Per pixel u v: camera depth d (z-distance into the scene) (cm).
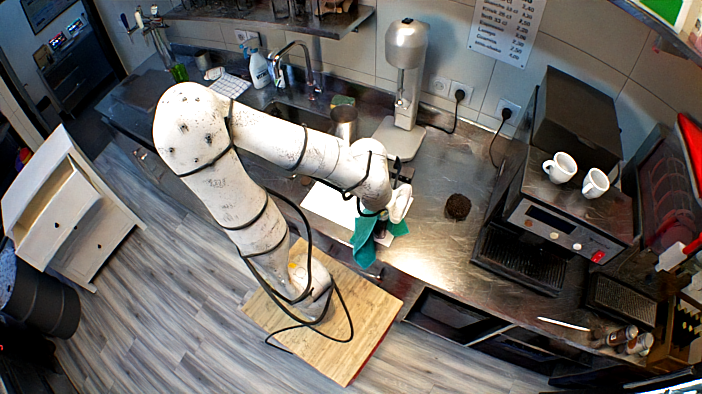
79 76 275.7
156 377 148.8
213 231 205.4
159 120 30.1
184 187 158.4
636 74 62.5
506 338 128.2
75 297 168.9
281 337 85.8
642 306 72.7
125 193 226.5
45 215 107.6
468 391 144.7
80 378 138.6
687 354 62.7
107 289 179.6
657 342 75.1
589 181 55.7
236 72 155.5
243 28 135.7
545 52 79.1
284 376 154.4
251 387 150.3
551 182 61.9
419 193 109.9
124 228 187.6
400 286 112.7
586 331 77.8
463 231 101.2
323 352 83.3
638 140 77.0
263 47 140.9
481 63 95.9
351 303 91.2
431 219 104.2
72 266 152.9
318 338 85.6
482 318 119.0
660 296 69.9
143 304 175.3
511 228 92.4
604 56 66.6
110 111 149.2
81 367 143.6
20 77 214.6
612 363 86.1
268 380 152.9
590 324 78.9
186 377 150.9
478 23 84.3
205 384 149.5
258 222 45.0
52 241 116.1
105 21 187.3
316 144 45.4
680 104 55.7
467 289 90.4
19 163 189.6
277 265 52.3
